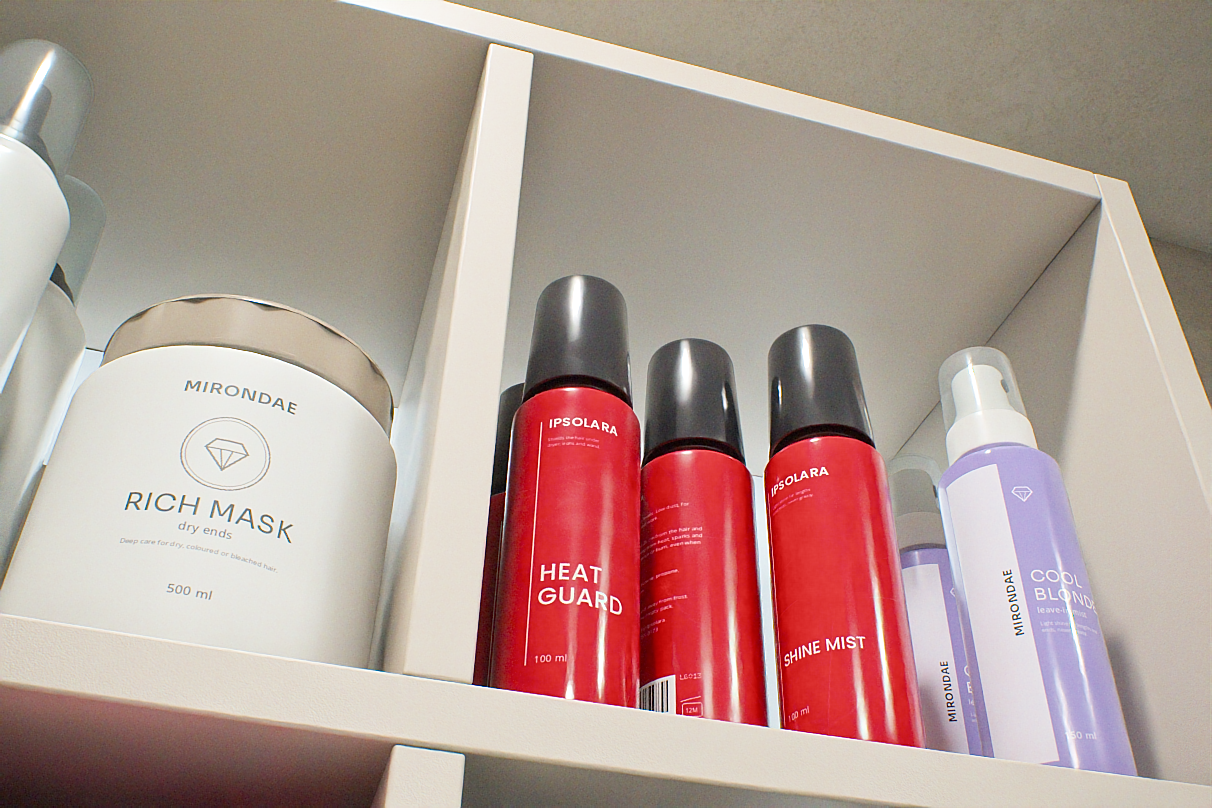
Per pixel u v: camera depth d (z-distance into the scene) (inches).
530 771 10.55
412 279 19.95
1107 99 33.08
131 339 13.13
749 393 22.10
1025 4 30.82
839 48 32.04
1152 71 32.30
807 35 31.75
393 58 16.54
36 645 9.72
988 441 15.91
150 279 20.07
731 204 18.51
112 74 16.82
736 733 11.05
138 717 9.87
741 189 18.27
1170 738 14.60
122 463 11.57
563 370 14.08
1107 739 13.10
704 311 20.41
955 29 31.47
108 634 9.95
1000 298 19.99
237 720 9.86
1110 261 17.75
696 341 16.01
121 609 10.55
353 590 12.18
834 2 30.95
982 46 31.86
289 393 12.47
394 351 21.39
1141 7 30.77
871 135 17.45
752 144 17.59
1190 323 34.95
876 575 13.29
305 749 10.29
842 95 33.24
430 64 16.61
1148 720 15.05
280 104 17.19
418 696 10.40
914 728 12.34
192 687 9.89
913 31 31.56
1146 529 15.82
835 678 12.50
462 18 16.37
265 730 10.00
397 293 20.22
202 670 10.00
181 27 16.20
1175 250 37.05
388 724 10.17
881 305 20.19
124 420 11.94
